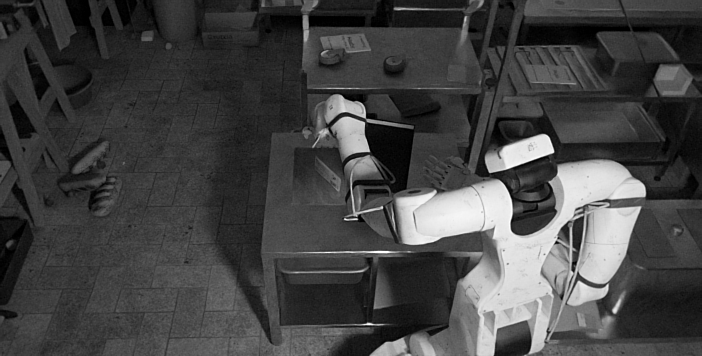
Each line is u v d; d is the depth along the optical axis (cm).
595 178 125.3
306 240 194.3
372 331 240.2
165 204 289.1
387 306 231.7
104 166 305.0
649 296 236.0
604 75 281.8
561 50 293.9
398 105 288.0
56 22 278.7
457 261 257.8
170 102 350.1
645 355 235.7
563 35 420.4
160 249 268.5
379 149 198.5
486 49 292.3
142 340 234.6
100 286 252.9
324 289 236.8
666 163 299.7
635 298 236.6
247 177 304.7
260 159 315.2
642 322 242.0
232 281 256.5
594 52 297.0
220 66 379.8
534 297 140.9
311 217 201.8
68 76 355.9
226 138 327.2
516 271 132.6
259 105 350.5
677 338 233.4
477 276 140.3
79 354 229.4
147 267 260.9
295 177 215.8
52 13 274.8
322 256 192.2
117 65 377.0
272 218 201.0
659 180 310.5
